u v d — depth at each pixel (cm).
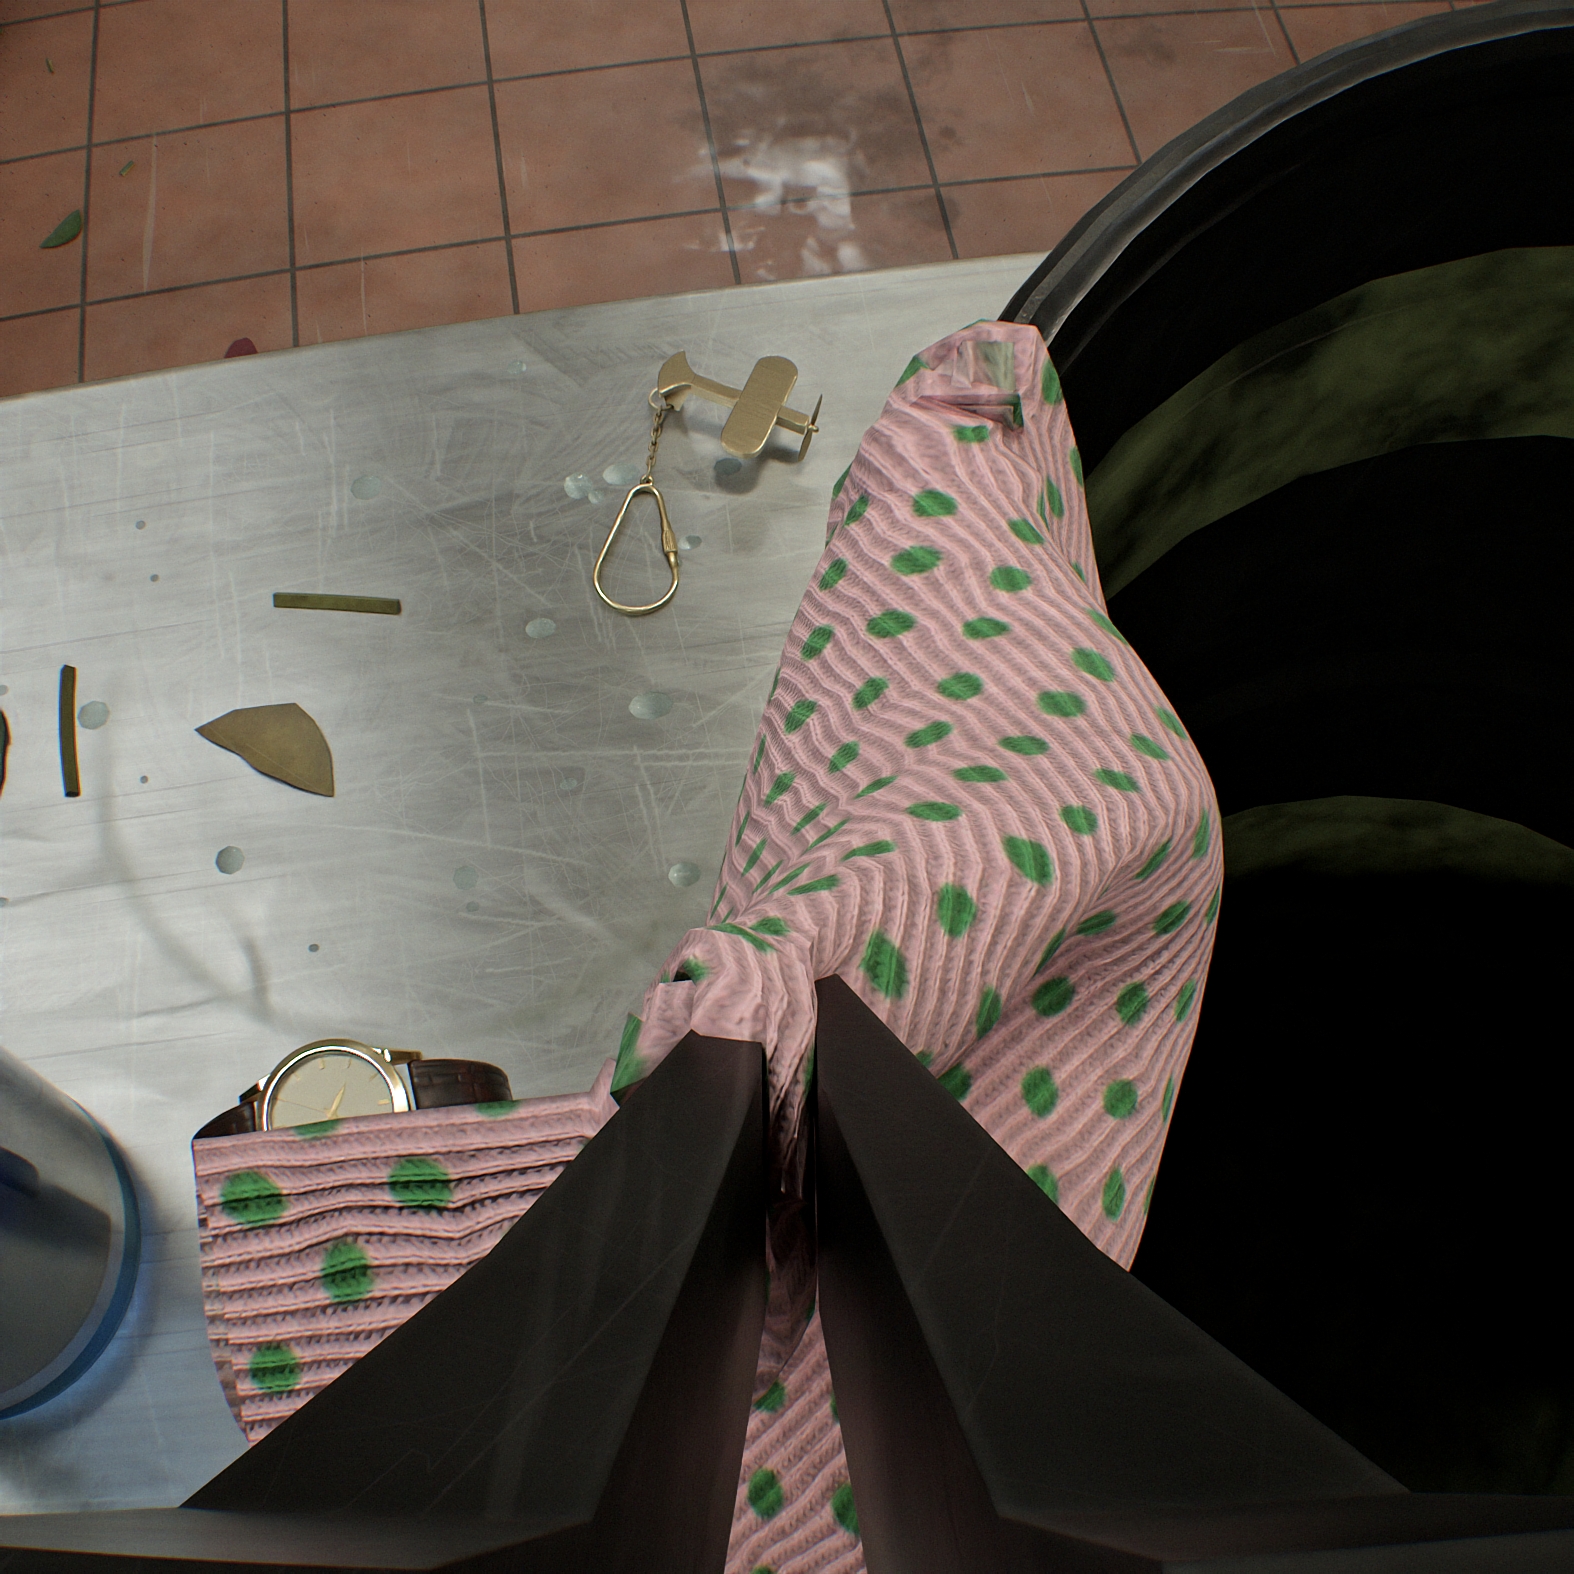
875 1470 10.0
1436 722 37.6
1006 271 63.9
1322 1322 49.8
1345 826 41.9
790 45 180.8
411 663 57.8
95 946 54.1
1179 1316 8.3
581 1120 12.5
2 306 168.0
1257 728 36.8
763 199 172.9
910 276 63.7
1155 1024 16.6
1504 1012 46.8
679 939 54.4
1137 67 180.5
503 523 59.7
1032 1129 15.8
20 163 175.0
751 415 59.3
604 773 56.4
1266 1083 52.4
